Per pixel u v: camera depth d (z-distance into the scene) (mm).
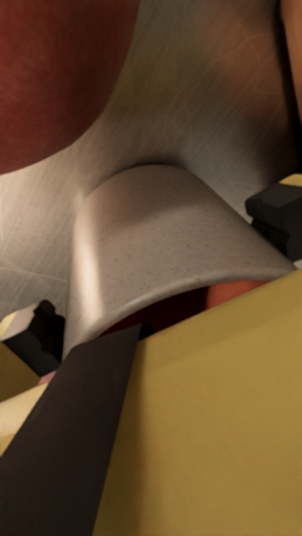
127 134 97
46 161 98
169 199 70
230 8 78
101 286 54
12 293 142
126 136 97
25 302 149
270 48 87
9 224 113
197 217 62
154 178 84
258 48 86
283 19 80
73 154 98
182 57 84
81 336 51
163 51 82
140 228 62
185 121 98
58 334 76
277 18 82
